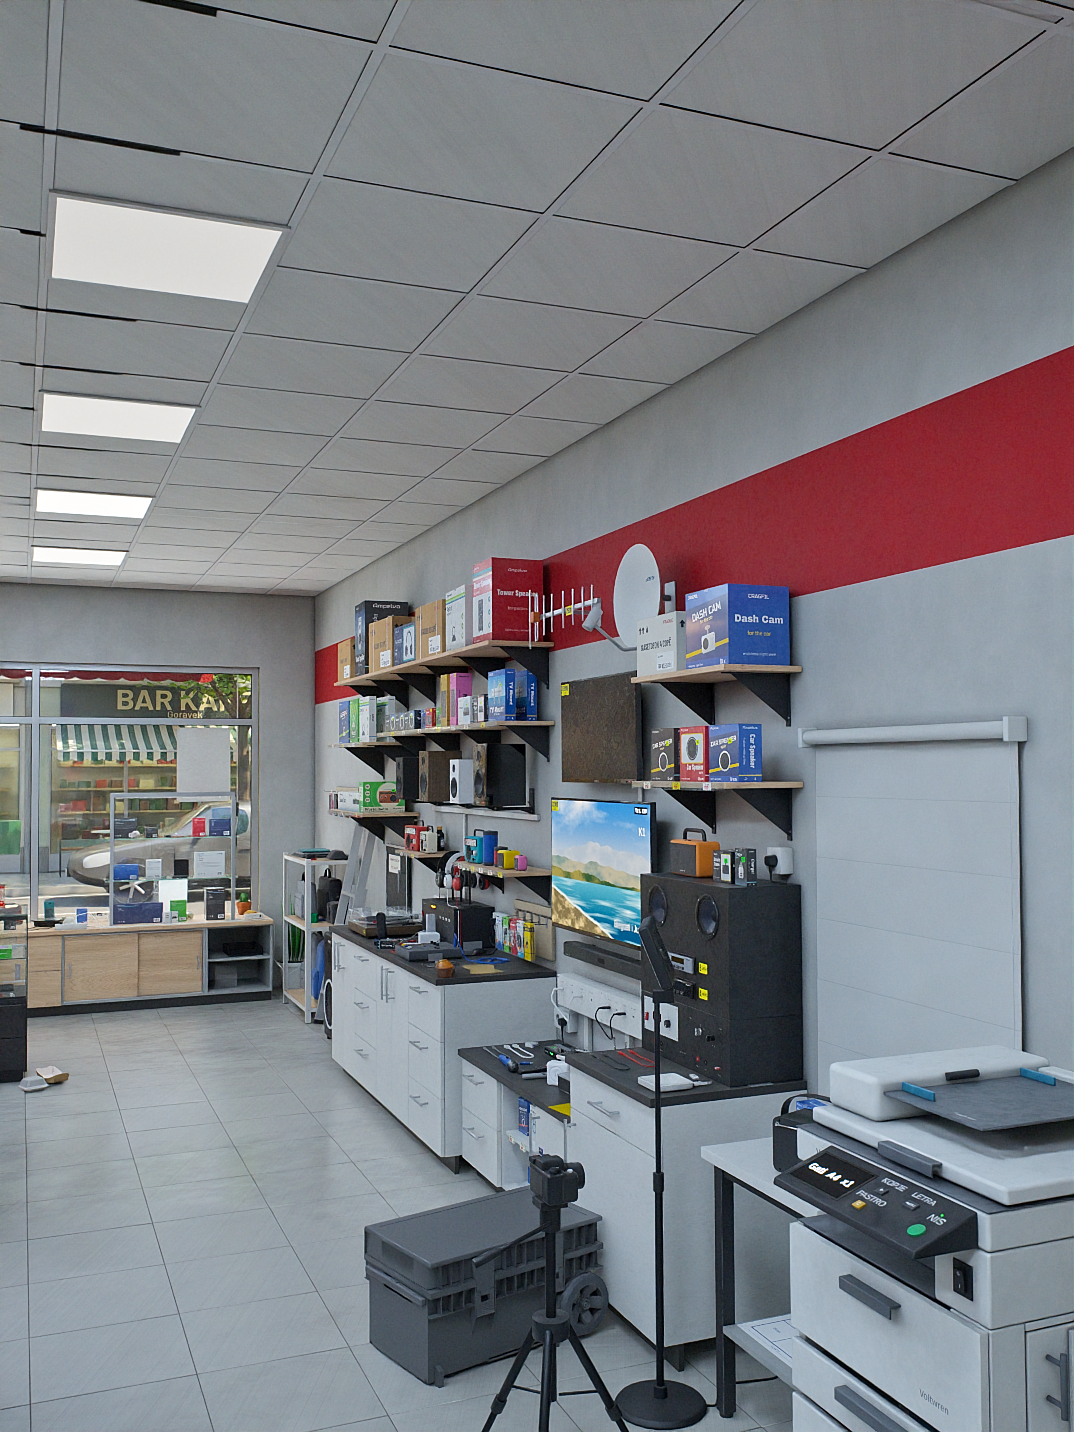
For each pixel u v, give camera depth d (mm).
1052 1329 2248
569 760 5422
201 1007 9557
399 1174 5598
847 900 3749
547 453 5860
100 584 9895
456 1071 5608
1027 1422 2224
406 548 8123
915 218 3363
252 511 7133
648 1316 3792
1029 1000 3090
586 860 5250
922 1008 3431
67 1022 9017
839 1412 2561
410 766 7331
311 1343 3954
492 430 5441
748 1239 3856
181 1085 7199
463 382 4769
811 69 2641
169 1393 3644
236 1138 6159
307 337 4262
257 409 5111
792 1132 3275
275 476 6283
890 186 3176
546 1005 5780
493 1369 3777
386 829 8512
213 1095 6975
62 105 2767
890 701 3593
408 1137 6157
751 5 2414
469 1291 3763
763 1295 3869
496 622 5794
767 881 4111
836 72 2653
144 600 10127
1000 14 2447
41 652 9826
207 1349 3918
